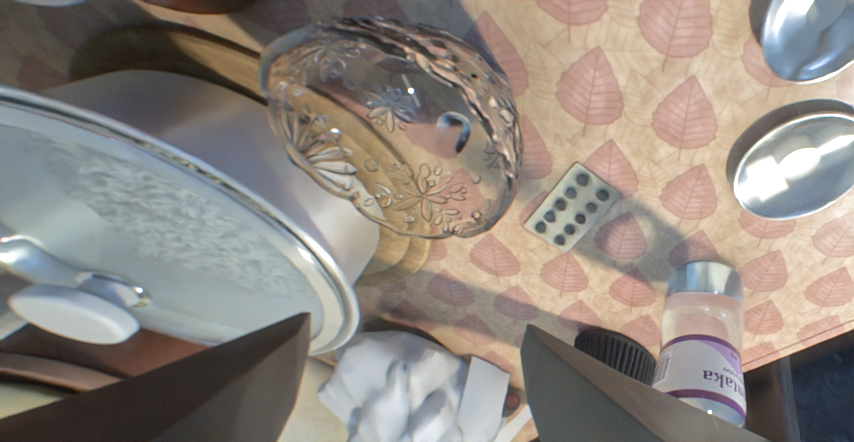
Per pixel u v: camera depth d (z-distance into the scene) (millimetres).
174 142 247
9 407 299
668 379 299
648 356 464
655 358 477
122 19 277
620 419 88
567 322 445
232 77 286
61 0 214
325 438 544
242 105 281
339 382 426
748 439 85
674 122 296
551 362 111
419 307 443
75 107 219
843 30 249
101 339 260
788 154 304
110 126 226
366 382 427
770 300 406
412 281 418
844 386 687
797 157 306
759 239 359
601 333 442
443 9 258
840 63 255
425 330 468
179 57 281
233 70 283
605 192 332
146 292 268
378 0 258
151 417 58
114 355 337
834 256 366
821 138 295
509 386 534
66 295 242
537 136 308
